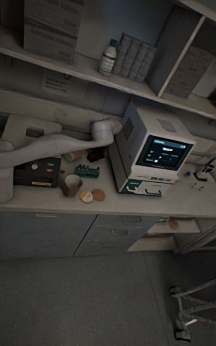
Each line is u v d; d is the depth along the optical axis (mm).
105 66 863
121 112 1311
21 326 1297
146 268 1881
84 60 949
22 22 881
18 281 1452
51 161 974
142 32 985
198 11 720
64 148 746
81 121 1268
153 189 1242
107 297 1585
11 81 1048
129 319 1536
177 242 2069
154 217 1311
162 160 1111
